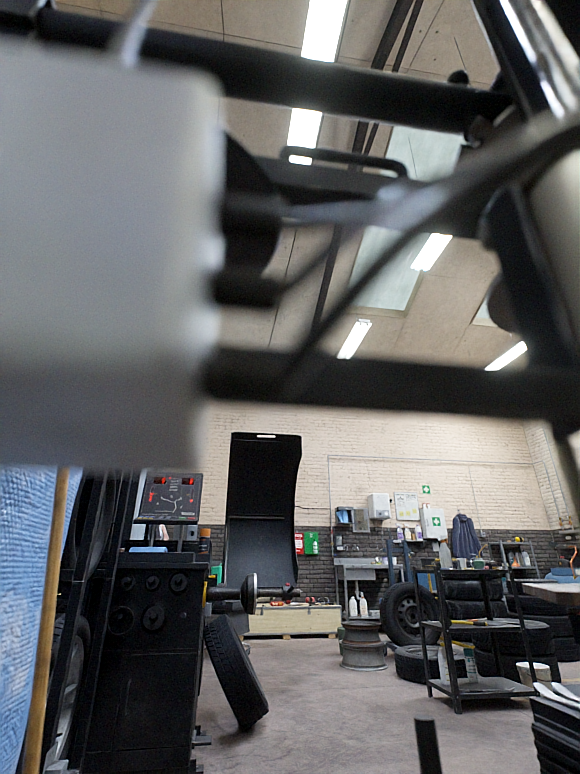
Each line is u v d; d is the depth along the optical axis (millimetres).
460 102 502
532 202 252
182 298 75
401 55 3343
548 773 737
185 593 1983
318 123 2789
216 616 5502
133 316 69
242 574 2827
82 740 1581
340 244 120
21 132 84
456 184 94
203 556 2214
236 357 103
